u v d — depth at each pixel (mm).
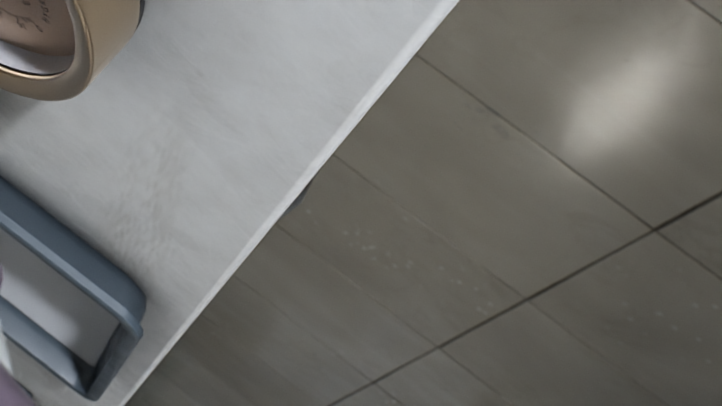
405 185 2259
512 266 2242
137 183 405
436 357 2774
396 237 2443
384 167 2257
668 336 2091
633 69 1635
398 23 246
